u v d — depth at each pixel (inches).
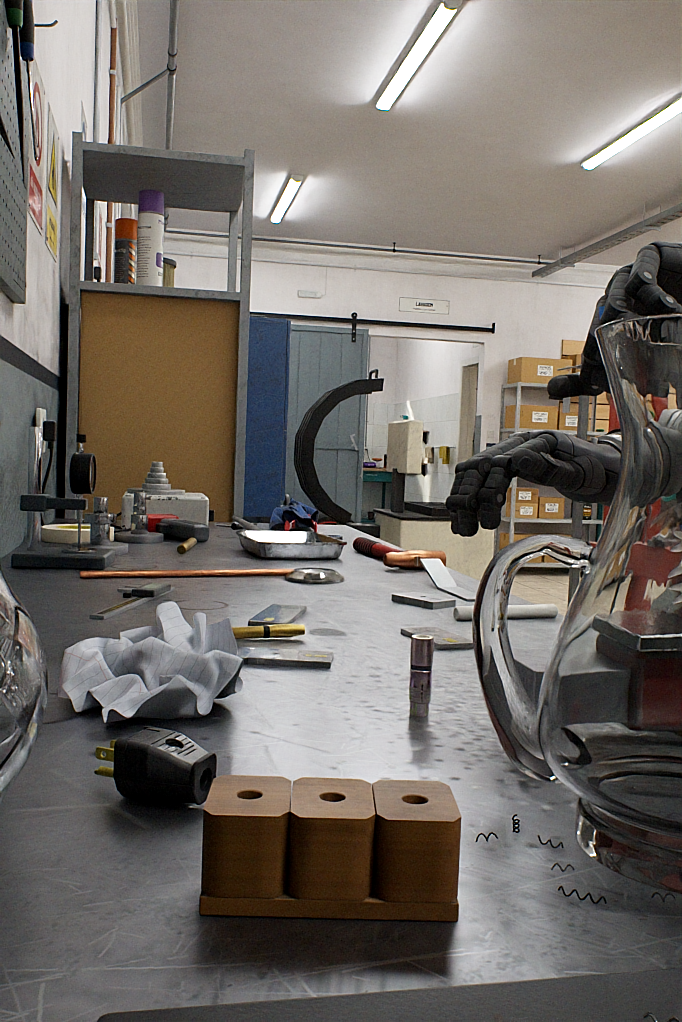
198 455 90.20
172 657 24.58
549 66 178.67
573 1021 8.46
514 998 8.79
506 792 19.75
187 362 89.39
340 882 14.04
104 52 140.00
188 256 328.11
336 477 342.37
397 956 13.12
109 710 23.09
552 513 348.55
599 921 14.34
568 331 357.94
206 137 227.15
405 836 14.02
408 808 14.47
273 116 211.11
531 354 355.65
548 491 360.89
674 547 15.29
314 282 337.46
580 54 172.89
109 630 35.32
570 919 14.37
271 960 12.89
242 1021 8.27
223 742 22.38
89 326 87.39
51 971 12.41
